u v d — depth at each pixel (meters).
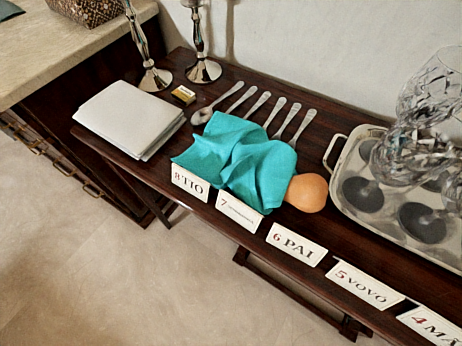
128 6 0.452
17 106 0.519
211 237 1.180
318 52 0.507
